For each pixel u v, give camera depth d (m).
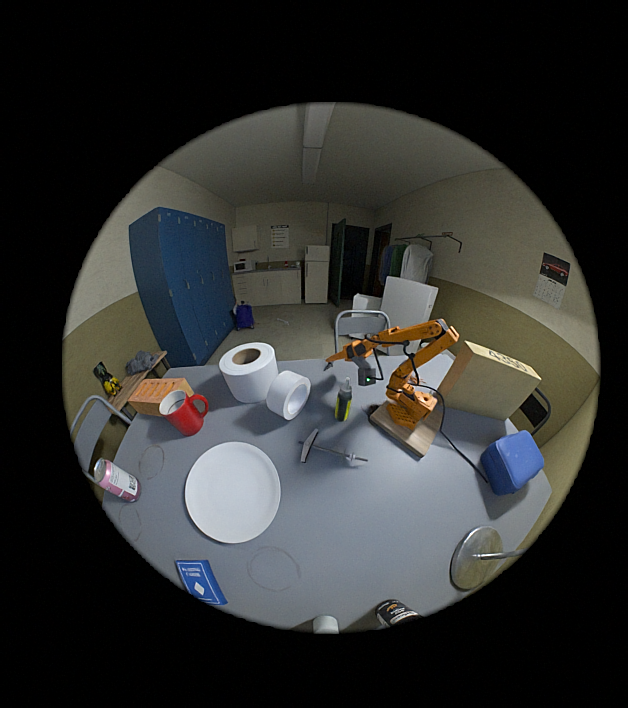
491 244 0.832
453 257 1.374
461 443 0.304
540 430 0.568
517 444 0.204
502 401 0.313
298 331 2.434
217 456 0.251
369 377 0.345
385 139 0.498
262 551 0.137
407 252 1.594
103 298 0.387
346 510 0.209
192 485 0.188
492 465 0.213
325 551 0.150
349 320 0.967
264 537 0.158
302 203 2.589
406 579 0.094
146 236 0.520
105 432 0.405
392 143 0.538
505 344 0.977
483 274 1.059
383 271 2.230
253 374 0.341
